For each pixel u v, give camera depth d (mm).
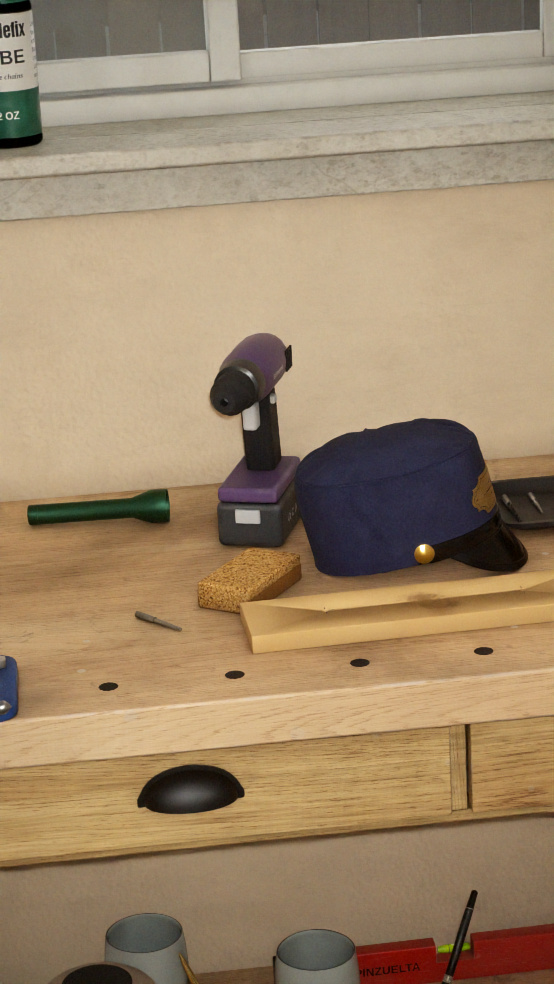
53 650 2155
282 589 2261
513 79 2581
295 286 2545
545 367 2612
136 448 2587
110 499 2489
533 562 2310
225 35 2529
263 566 2260
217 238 2516
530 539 2374
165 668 2099
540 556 2325
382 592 2202
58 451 2578
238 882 2791
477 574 2286
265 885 2797
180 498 2562
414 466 2230
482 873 2827
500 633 2136
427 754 2128
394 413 2609
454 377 2603
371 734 2115
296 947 2641
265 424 2398
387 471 2232
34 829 2107
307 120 2484
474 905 2577
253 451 2417
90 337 2537
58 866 2755
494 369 2605
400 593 2197
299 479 2287
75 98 2533
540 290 2580
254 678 2066
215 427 2590
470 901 2575
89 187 2468
